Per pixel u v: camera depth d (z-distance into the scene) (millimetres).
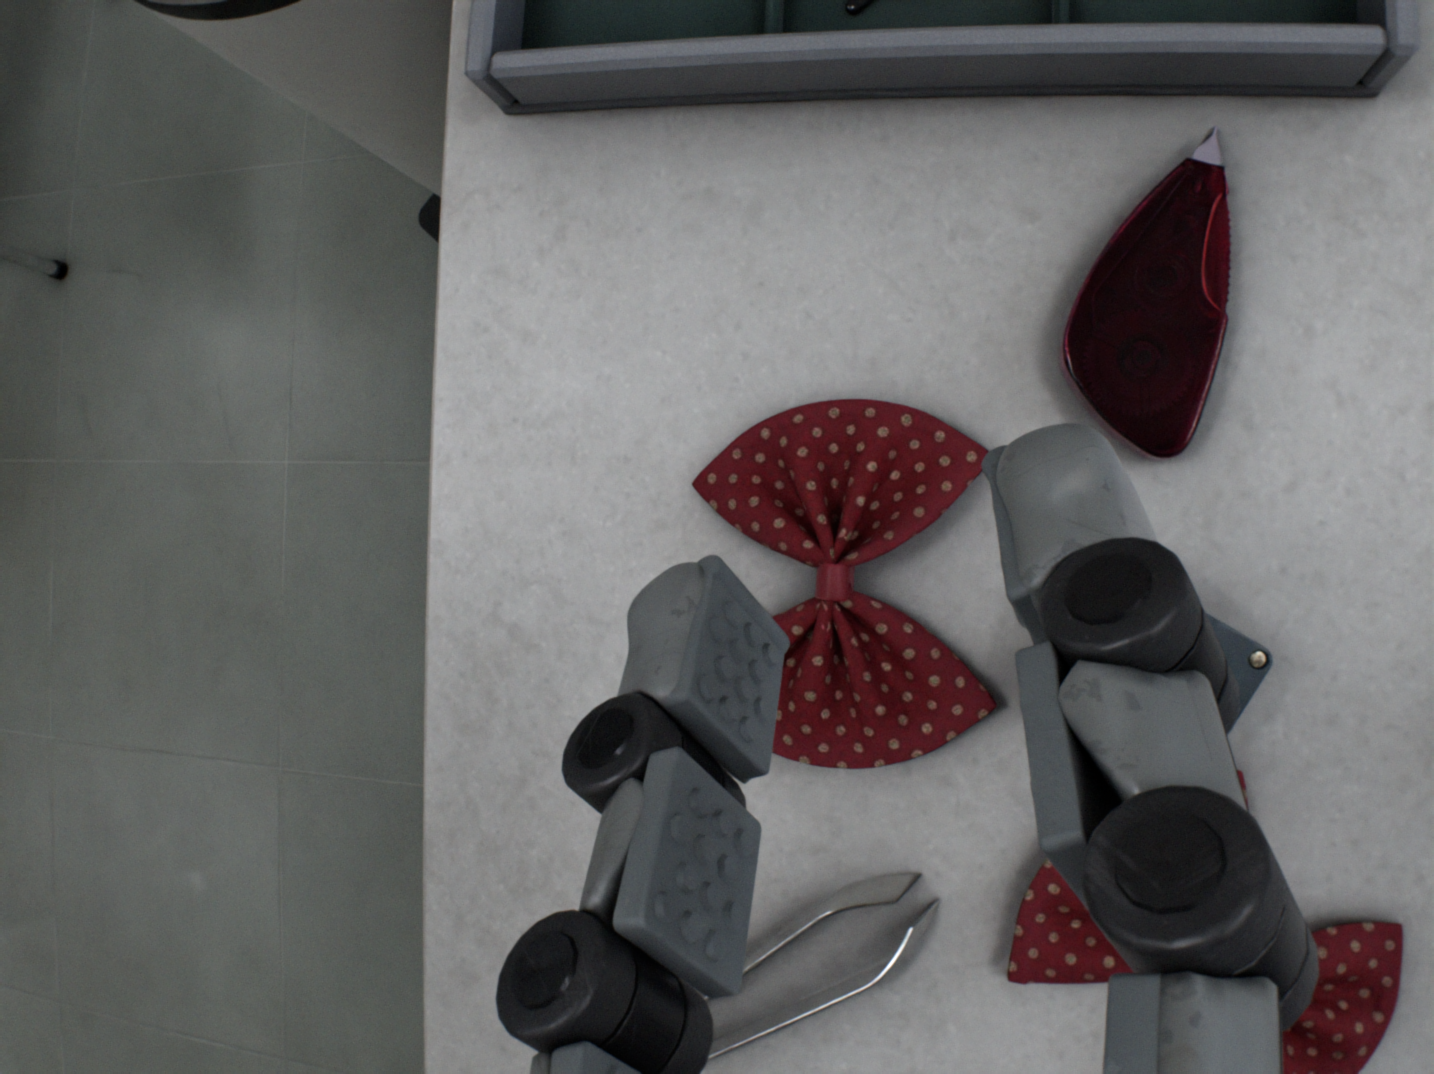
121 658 1374
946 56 266
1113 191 281
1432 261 261
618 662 309
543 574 316
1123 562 87
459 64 330
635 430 311
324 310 1317
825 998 283
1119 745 77
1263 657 234
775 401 301
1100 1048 272
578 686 312
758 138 306
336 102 753
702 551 304
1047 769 79
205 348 1359
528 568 317
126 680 1371
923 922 279
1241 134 274
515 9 310
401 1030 1254
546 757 313
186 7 603
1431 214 261
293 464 1319
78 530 1400
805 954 293
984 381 288
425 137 823
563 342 317
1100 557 89
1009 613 284
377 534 1286
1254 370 271
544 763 313
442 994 318
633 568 309
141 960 1352
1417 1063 252
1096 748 78
